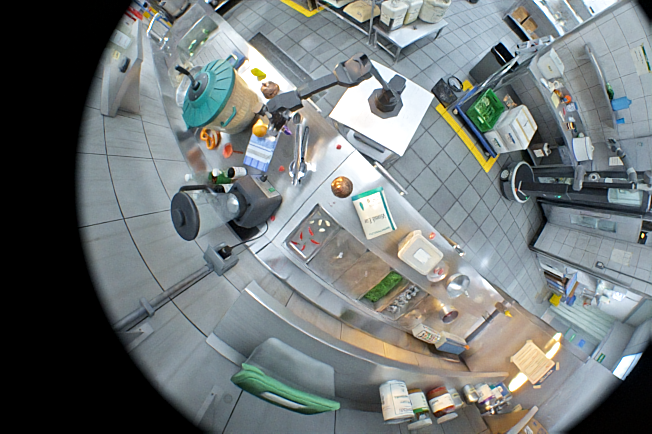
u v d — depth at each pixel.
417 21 1.291
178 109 0.462
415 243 0.666
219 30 0.498
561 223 1.690
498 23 1.916
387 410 0.157
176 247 0.223
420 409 0.182
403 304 0.840
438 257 0.689
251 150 0.613
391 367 0.242
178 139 0.407
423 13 1.184
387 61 1.581
